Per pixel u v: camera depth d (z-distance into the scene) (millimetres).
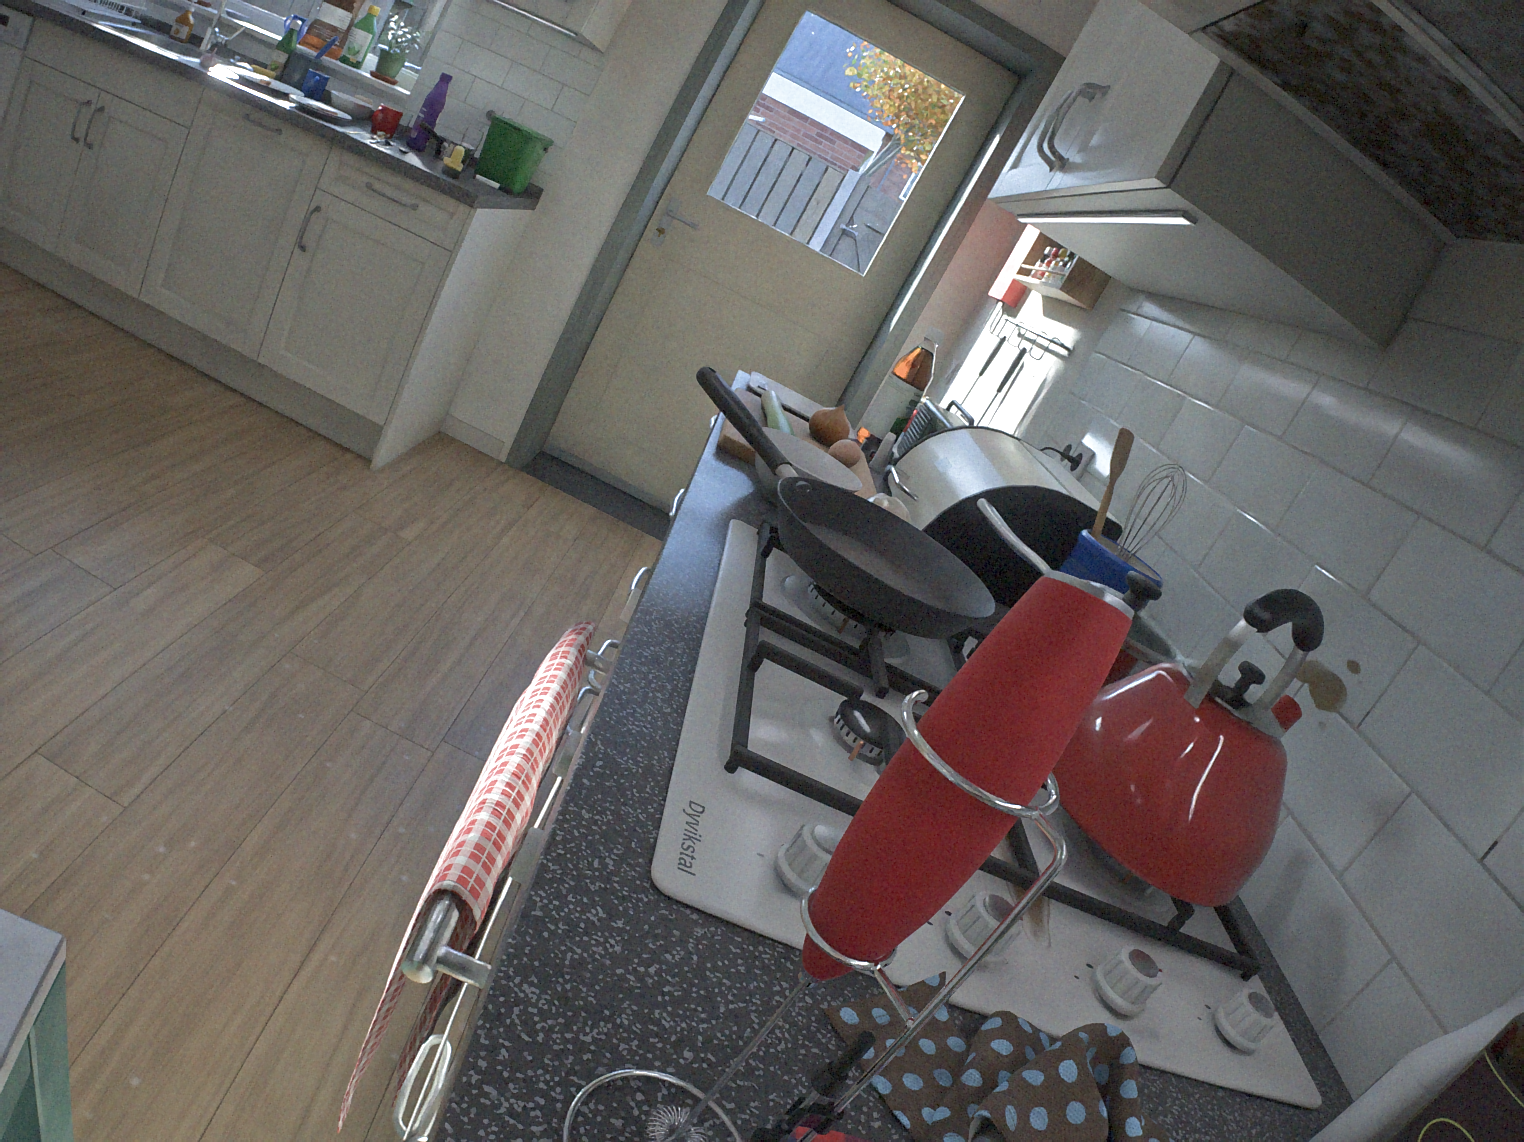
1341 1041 584
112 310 2534
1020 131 2791
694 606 756
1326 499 916
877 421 1752
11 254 2456
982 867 578
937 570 949
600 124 2822
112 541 1727
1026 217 1597
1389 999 564
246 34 2682
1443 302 836
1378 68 622
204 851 1253
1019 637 217
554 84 2774
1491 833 549
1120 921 596
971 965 221
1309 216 860
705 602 774
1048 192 1279
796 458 1196
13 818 1078
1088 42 1469
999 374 2362
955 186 3136
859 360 3372
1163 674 648
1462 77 540
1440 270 857
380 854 1458
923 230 3197
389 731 1741
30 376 2042
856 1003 430
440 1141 268
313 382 2557
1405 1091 408
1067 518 1200
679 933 421
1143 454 1392
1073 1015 494
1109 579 1060
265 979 1130
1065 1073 385
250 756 1476
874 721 662
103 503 1811
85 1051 877
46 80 2197
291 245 2411
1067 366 1901
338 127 2311
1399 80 617
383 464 2718
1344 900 656
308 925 1253
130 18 2497
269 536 2081
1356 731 735
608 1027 350
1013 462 1321
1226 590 1028
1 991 248
